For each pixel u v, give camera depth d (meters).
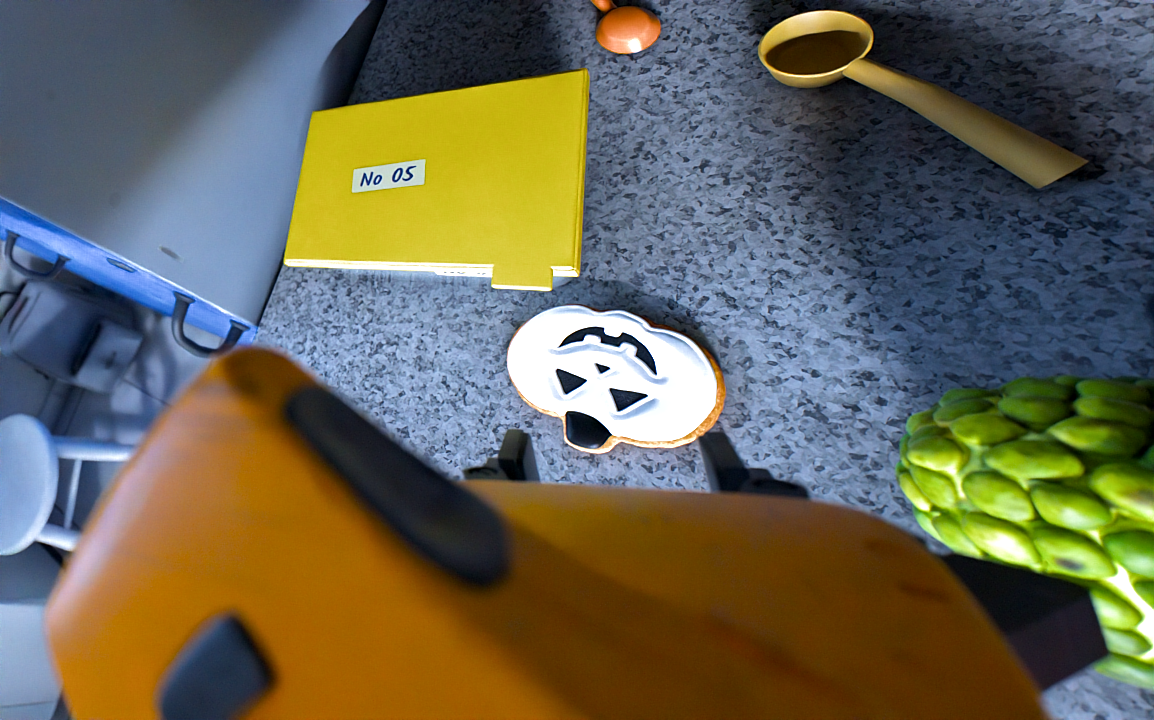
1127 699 0.234
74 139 0.421
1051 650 0.120
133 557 0.096
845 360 0.313
